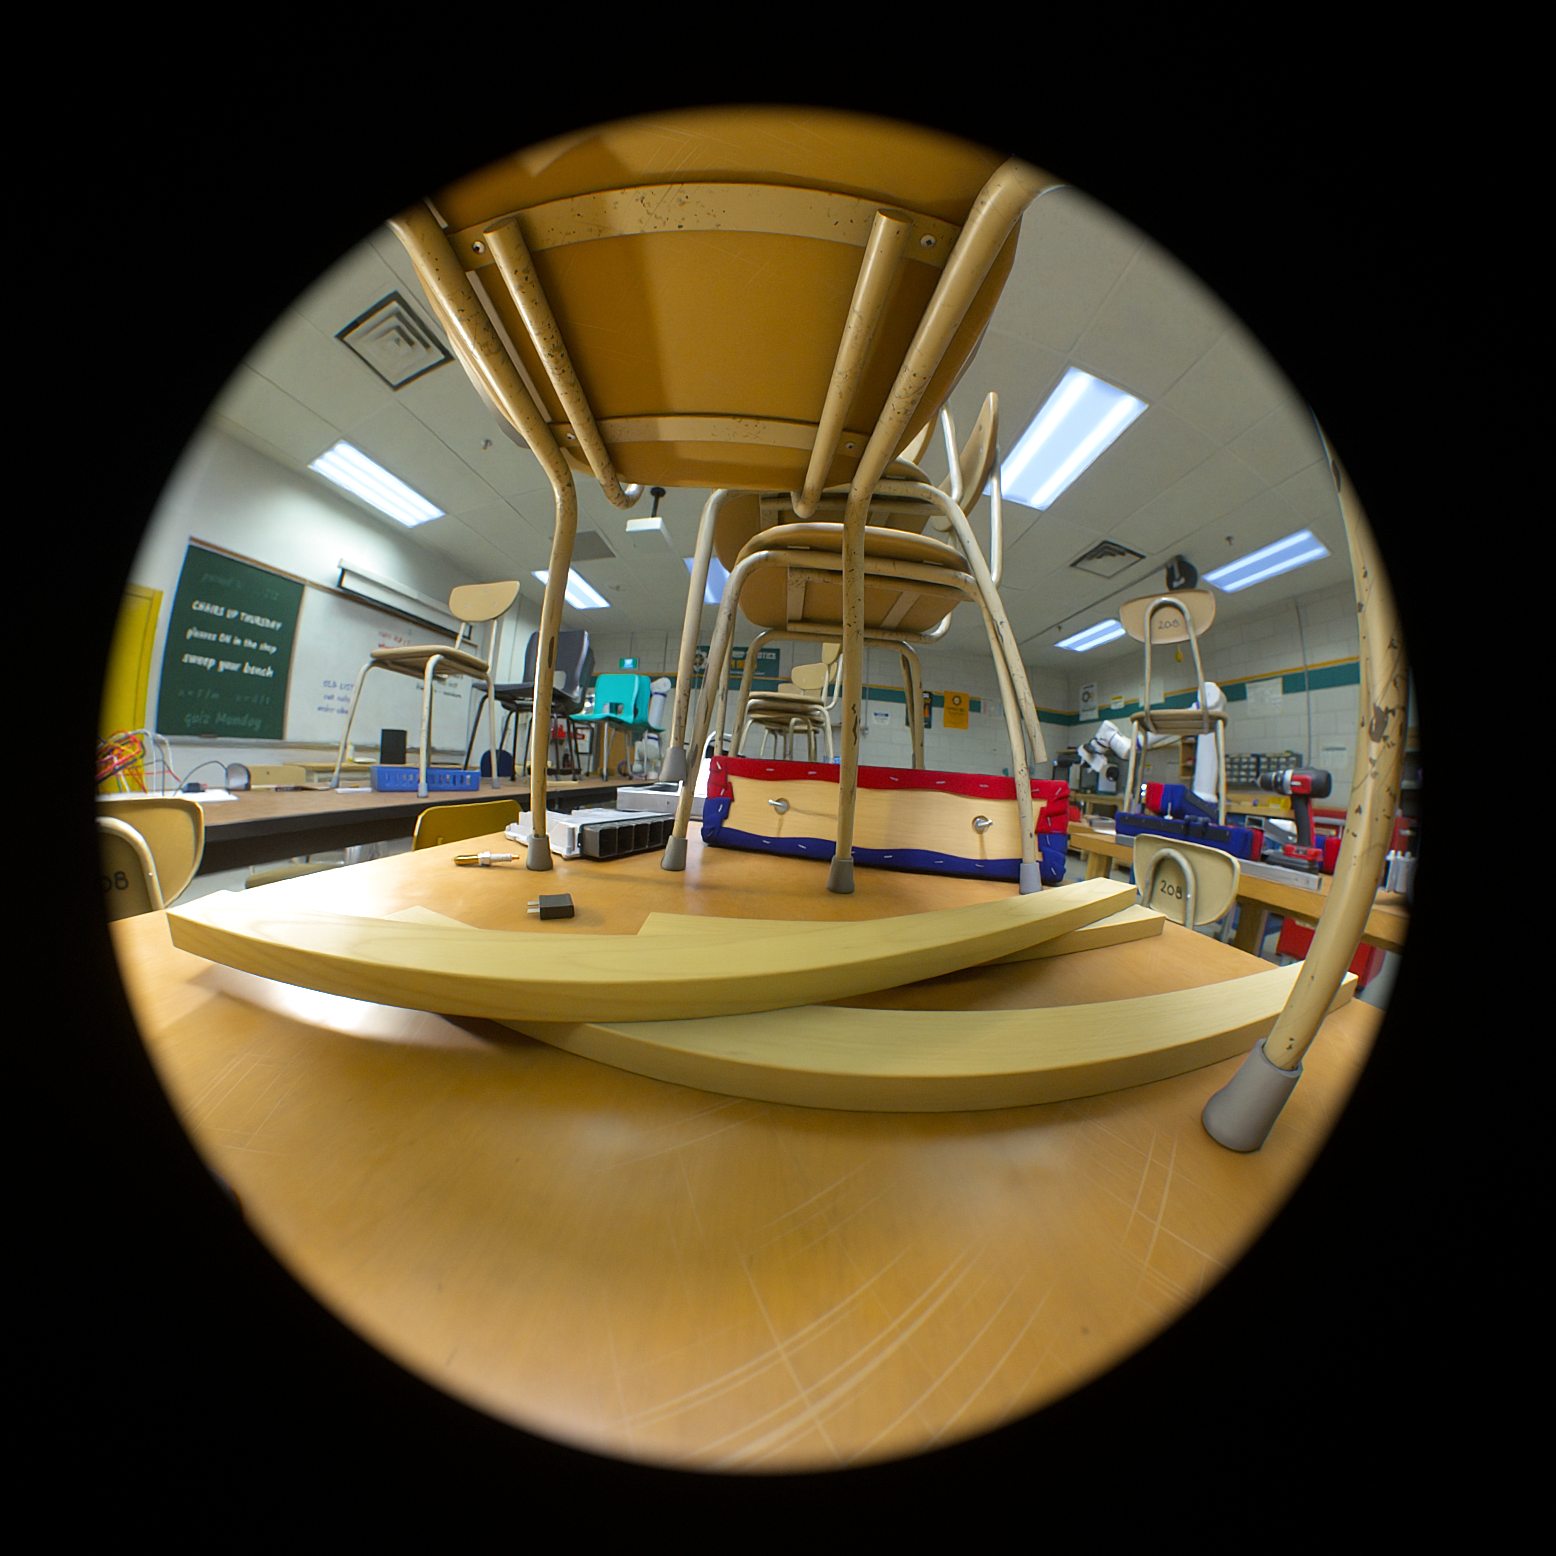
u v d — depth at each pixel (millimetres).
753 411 236
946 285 99
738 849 591
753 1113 114
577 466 292
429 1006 108
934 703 5505
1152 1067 94
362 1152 54
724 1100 119
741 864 497
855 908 349
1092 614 3263
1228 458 847
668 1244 62
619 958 150
